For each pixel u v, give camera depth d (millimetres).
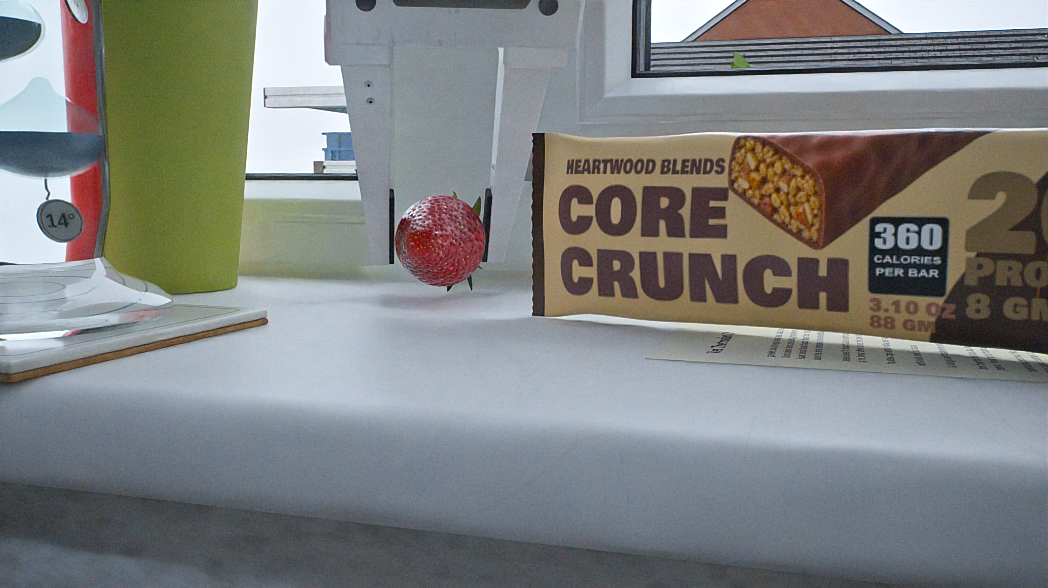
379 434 191
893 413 192
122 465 208
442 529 191
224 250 395
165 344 263
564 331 294
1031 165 237
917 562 163
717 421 185
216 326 283
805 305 269
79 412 211
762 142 273
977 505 159
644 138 295
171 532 249
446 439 187
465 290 402
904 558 163
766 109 404
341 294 386
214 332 282
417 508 189
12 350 230
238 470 199
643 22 454
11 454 216
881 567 165
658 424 182
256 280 438
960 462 163
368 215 367
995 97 380
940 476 162
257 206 460
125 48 360
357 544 233
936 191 248
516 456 182
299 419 197
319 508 196
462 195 428
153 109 366
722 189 277
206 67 373
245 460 199
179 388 212
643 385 217
